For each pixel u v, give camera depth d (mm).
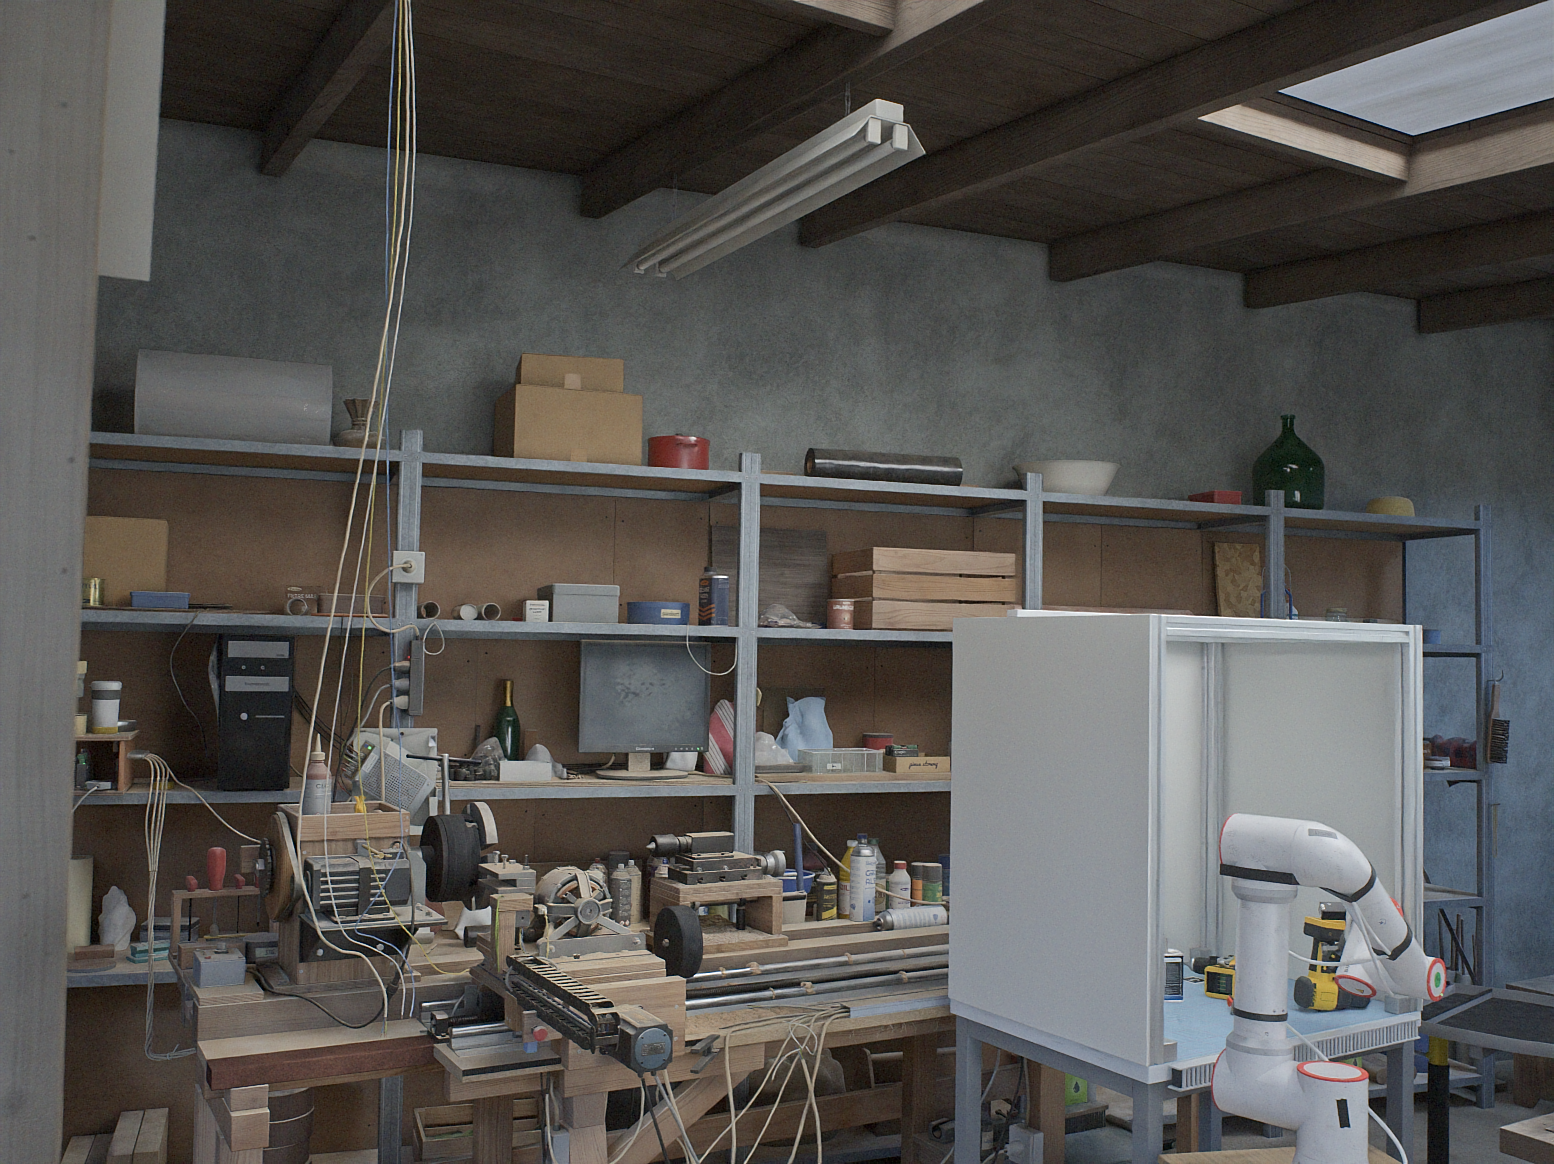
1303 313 5440
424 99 3802
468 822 3223
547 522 4360
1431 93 3436
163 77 3709
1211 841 3524
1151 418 5175
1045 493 4488
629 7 3108
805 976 3474
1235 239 4309
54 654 791
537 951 2828
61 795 790
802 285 4724
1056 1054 2833
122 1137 3630
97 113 813
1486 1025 3400
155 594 3625
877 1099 3901
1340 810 3249
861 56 3012
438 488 4252
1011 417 4973
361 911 2862
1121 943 2673
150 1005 3362
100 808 3891
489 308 4360
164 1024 3919
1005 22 3083
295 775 4072
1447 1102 3522
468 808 3301
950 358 4901
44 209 797
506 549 4313
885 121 2971
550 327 4423
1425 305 5582
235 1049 2765
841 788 4201
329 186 4212
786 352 4692
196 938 3856
